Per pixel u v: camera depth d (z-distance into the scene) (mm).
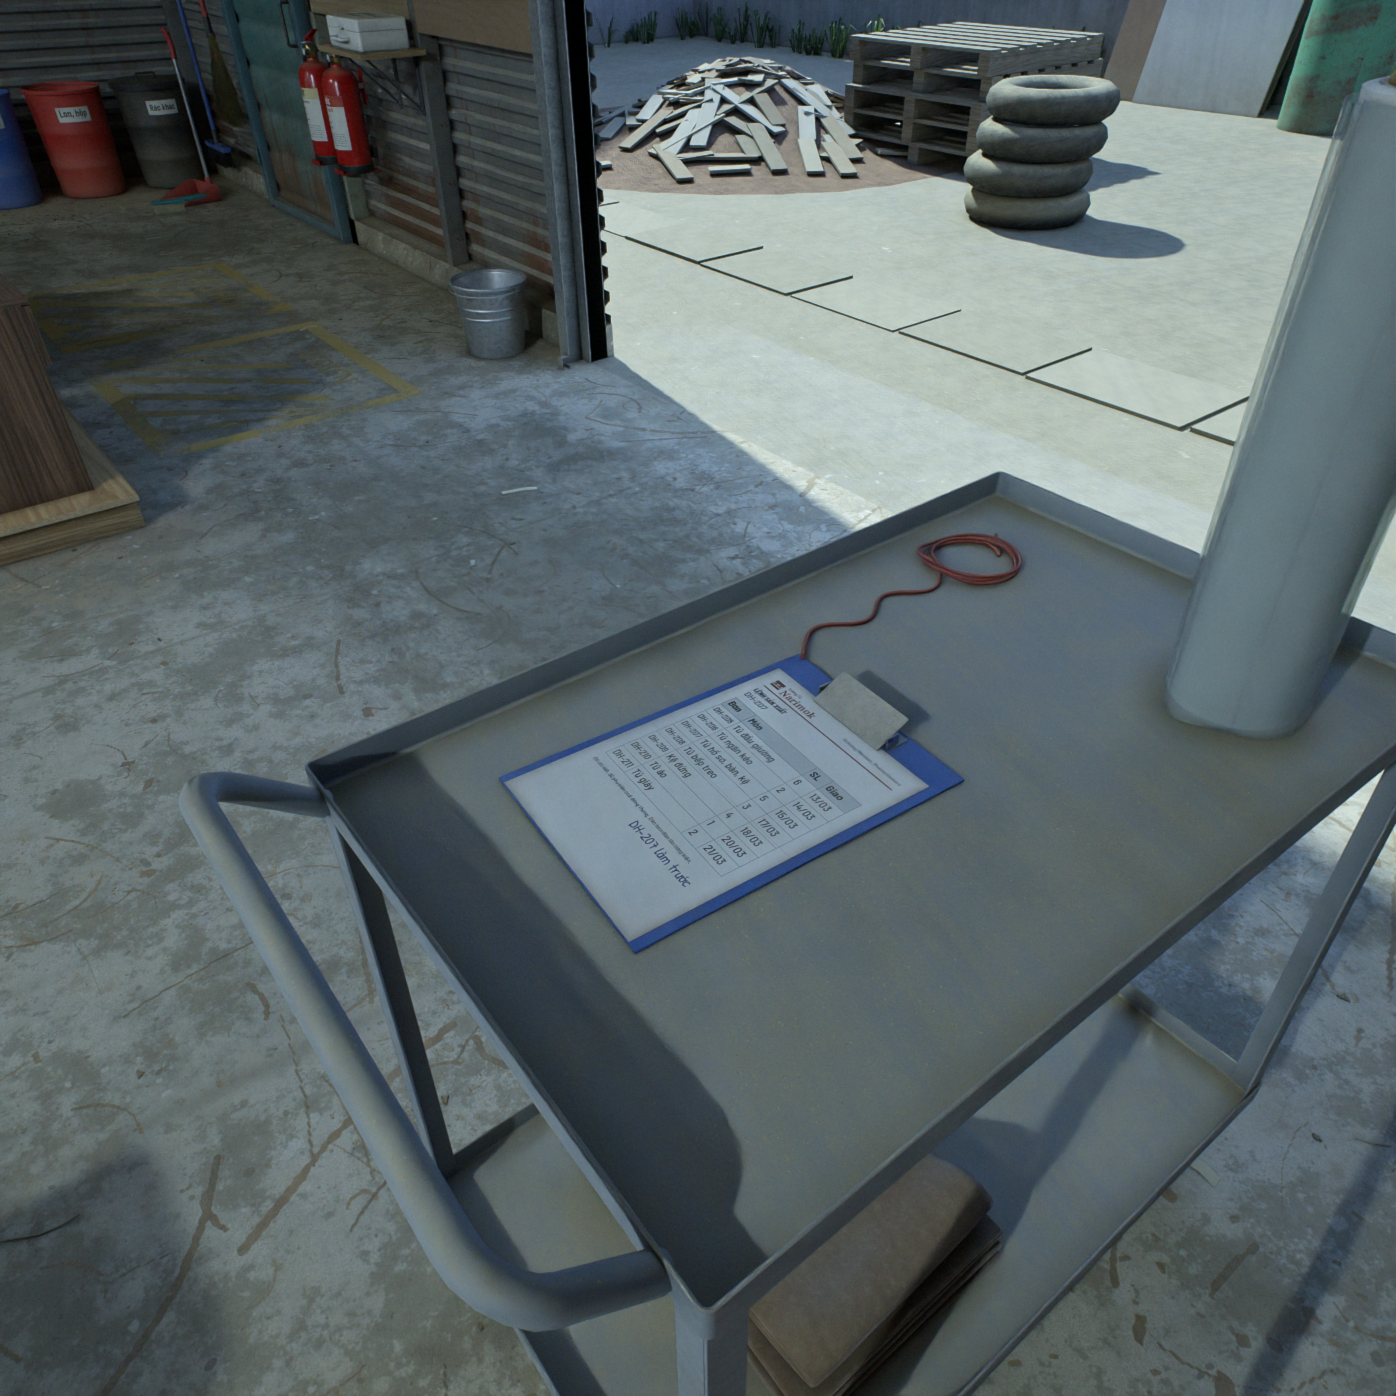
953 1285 1164
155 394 3700
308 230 5489
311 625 2523
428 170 4545
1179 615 1111
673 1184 628
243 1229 1384
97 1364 1264
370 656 2417
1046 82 5345
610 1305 531
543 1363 1141
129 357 3999
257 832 1965
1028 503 1306
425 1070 1176
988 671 1036
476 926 786
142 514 2986
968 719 976
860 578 1180
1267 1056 1306
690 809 879
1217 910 1789
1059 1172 1301
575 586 2653
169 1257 1358
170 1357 1268
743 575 2686
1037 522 1278
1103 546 1229
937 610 1125
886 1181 618
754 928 781
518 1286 497
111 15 6160
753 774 913
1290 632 886
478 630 2498
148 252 5159
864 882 817
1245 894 1817
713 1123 659
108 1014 1651
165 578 2704
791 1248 571
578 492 3072
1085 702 994
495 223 4304
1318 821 859
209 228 5525
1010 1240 1237
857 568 1197
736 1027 714
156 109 6009
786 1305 1114
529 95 3774
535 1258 1226
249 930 665
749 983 742
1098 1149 1324
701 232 5337
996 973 747
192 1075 1563
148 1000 1670
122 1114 1516
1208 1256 1344
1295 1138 1467
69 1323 1300
